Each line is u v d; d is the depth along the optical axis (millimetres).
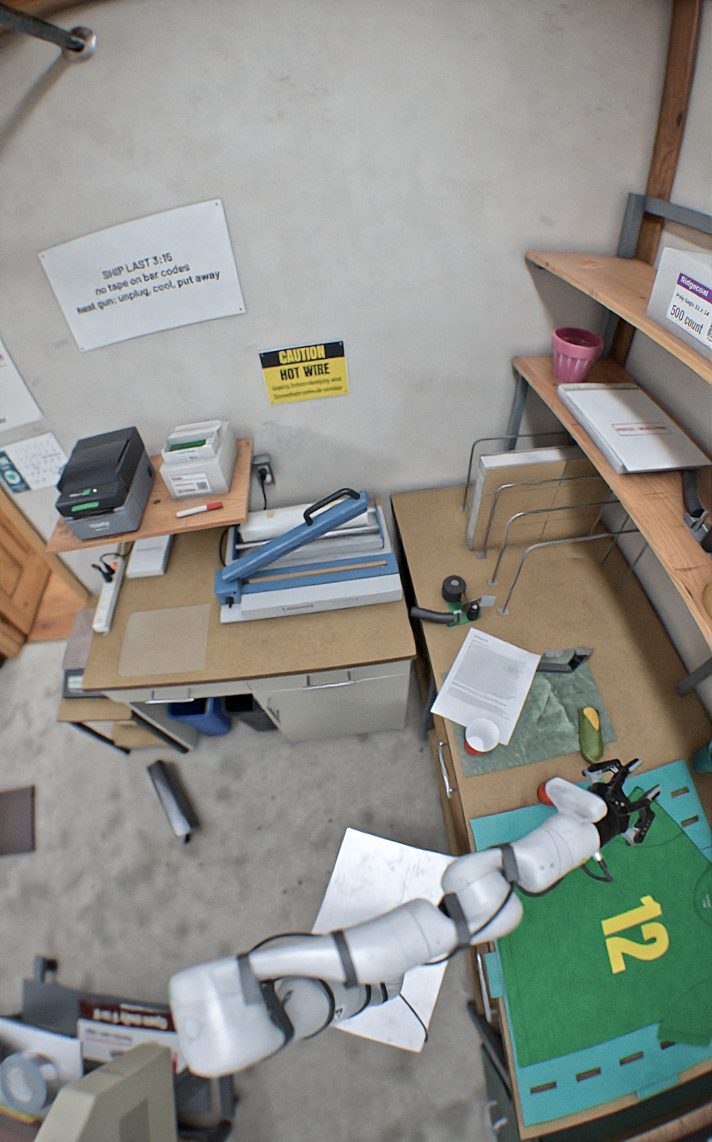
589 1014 547
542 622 1182
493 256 962
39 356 1016
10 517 1436
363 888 865
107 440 1086
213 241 876
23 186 676
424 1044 1042
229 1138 811
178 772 1826
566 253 916
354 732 1786
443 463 1512
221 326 1054
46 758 1876
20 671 2227
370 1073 985
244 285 977
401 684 1403
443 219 886
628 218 826
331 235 903
